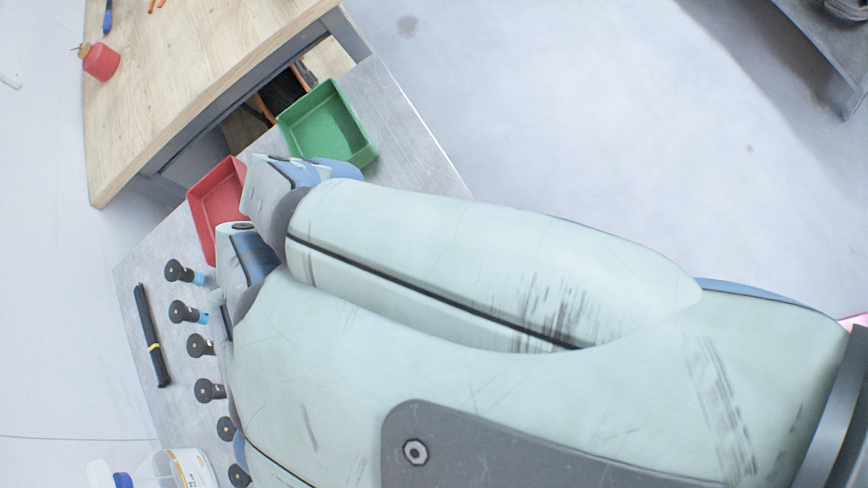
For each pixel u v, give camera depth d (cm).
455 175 68.5
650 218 141.5
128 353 79.6
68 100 96.3
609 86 155.0
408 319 5.9
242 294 7.7
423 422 5.3
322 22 91.1
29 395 53.0
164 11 97.9
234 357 7.1
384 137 73.5
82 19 116.7
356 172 12.5
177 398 74.5
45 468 48.5
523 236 5.6
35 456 48.0
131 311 82.4
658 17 155.2
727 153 137.7
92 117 97.1
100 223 90.4
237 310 7.5
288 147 73.6
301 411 6.3
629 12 159.0
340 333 6.1
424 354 5.7
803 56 134.3
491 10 176.2
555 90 160.5
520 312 5.2
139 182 99.0
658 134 146.3
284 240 6.9
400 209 6.2
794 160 129.5
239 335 7.0
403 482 5.4
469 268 5.5
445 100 172.1
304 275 6.6
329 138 76.2
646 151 146.4
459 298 5.5
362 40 100.4
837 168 123.4
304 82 132.9
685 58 148.8
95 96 99.2
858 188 119.3
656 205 141.8
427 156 70.5
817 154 126.9
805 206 125.4
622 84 153.8
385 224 6.1
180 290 79.2
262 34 82.7
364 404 5.7
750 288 5.3
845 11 108.8
